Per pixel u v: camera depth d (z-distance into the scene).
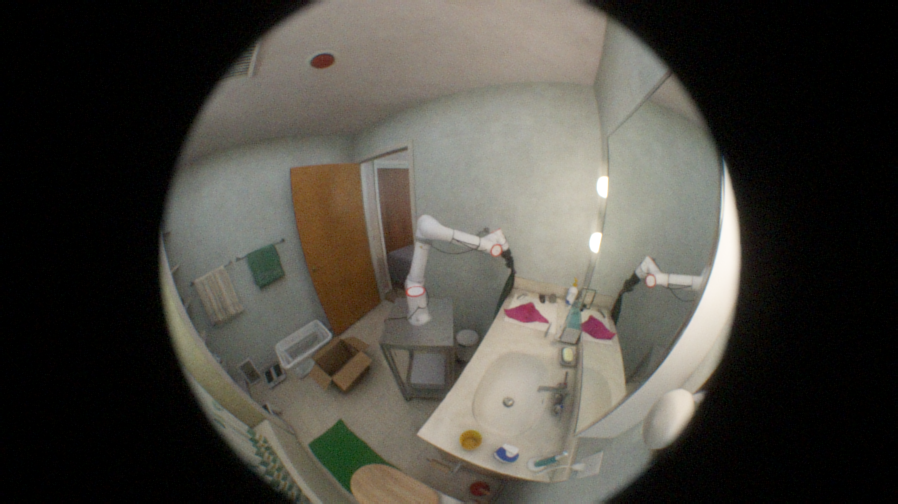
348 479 0.438
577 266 1.085
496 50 0.497
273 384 0.980
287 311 1.471
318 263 1.630
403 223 2.990
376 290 2.532
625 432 0.124
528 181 1.082
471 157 1.221
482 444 0.406
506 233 1.299
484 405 0.672
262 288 1.168
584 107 0.668
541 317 1.035
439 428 0.478
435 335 0.989
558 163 0.931
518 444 0.382
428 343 0.931
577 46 0.274
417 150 1.424
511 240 1.297
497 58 0.570
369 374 1.473
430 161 1.403
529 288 1.320
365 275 2.305
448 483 0.551
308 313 1.724
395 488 0.345
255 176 0.933
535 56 0.478
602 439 0.181
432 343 0.931
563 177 0.948
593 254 0.945
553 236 1.120
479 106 1.024
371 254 2.397
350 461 0.602
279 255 1.357
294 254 1.518
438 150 1.329
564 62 0.445
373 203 2.368
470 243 0.999
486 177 1.224
